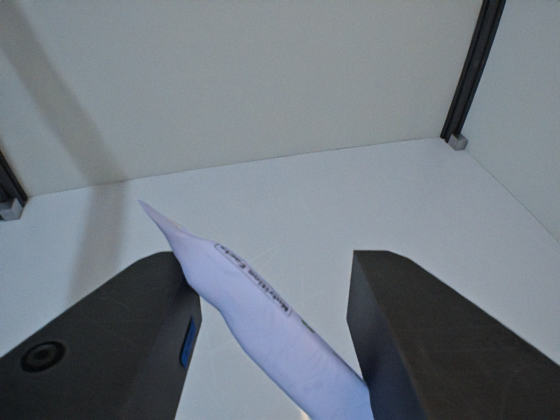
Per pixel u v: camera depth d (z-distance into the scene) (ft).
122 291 0.251
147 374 0.186
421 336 0.203
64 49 1.434
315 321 1.369
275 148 2.148
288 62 1.775
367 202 1.894
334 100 2.009
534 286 1.471
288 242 1.677
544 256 1.603
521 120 1.791
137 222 1.767
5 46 1.338
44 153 1.756
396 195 1.940
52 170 1.840
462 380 0.168
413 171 2.112
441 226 1.761
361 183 2.016
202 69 1.687
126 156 1.915
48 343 0.194
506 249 1.642
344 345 1.292
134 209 1.839
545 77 1.568
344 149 2.278
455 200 1.915
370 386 0.247
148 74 1.631
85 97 1.618
